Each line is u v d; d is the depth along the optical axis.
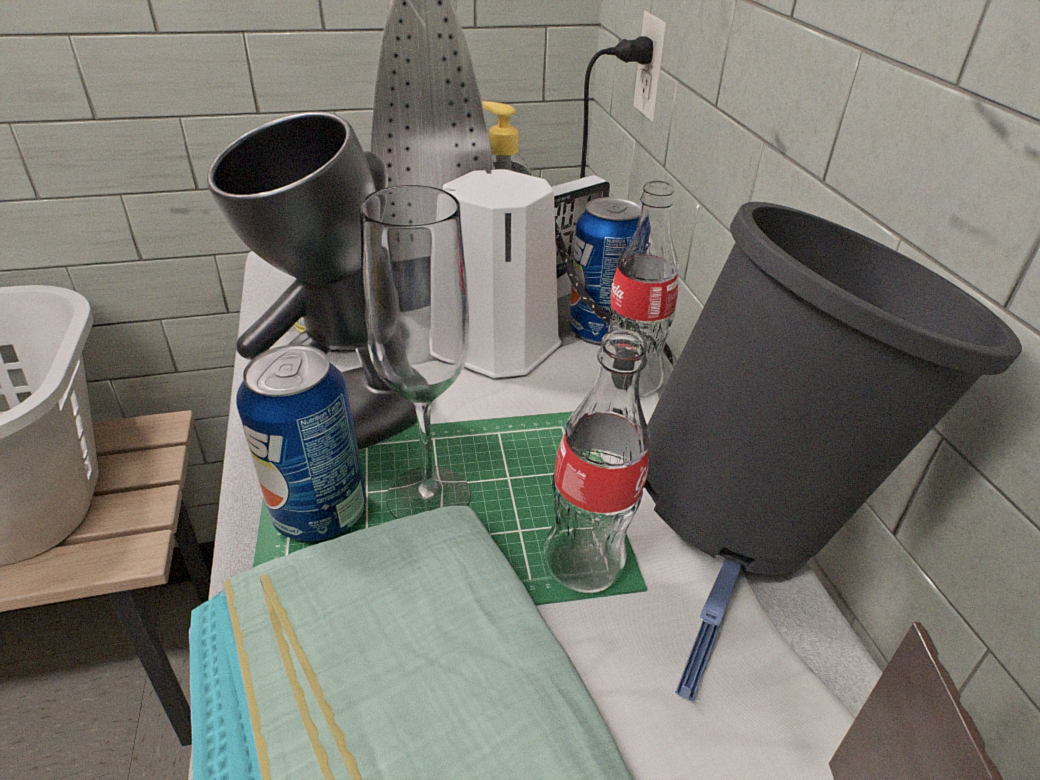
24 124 0.967
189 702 1.316
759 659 0.427
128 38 0.937
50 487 0.953
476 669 0.379
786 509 0.419
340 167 0.429
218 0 0.936
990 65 0.447
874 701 0.337
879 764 0.331
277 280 0.755
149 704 1.311
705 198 0.815
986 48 0.448
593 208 0.629
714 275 0.816
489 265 0.580
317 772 0.341
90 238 1.071
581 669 0.419
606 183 0.703
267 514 0.500
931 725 0.294
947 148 0.485
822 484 0.408
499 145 0.717
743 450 0.412
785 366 0.384
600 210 0.627
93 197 1.040
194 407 1.280
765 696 0.409
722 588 0.411
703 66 0.784
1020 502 0.464
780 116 0.661
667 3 0.848
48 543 1.002
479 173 0.619
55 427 0.925
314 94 1.027
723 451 0.420
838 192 0.599
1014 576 0.475
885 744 0.327
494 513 0.506
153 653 1.099
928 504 0.541
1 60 0.920
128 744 1.255
